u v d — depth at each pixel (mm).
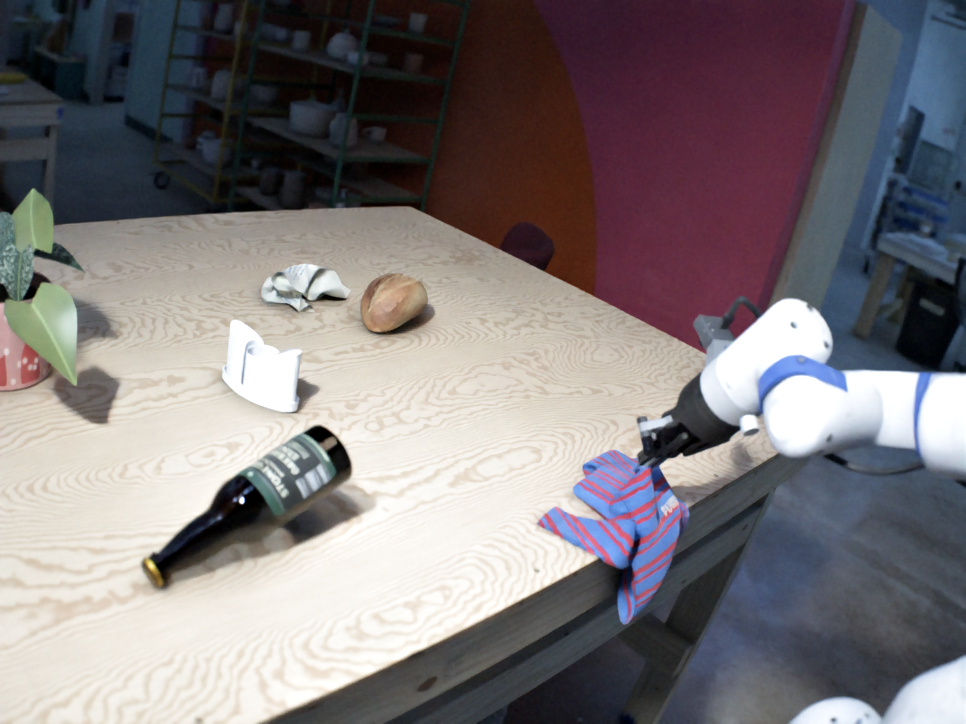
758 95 2723
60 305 783
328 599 707
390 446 982
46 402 873
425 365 1219
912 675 2092
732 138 2832
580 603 898
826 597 2423
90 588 630
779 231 2763
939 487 3412
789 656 2113
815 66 2542
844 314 6072
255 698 576
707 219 2966
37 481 738
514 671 962
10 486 717
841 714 527
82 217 4192
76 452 803
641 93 3075
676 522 944
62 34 7642
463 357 1278
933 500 3267
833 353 4984
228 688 578
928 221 5893
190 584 675
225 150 4492
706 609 1581
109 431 857
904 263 7693
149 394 954
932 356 5258
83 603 611
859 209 9420
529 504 932
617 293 3315
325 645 652
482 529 866
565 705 1807
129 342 1064
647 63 3029
